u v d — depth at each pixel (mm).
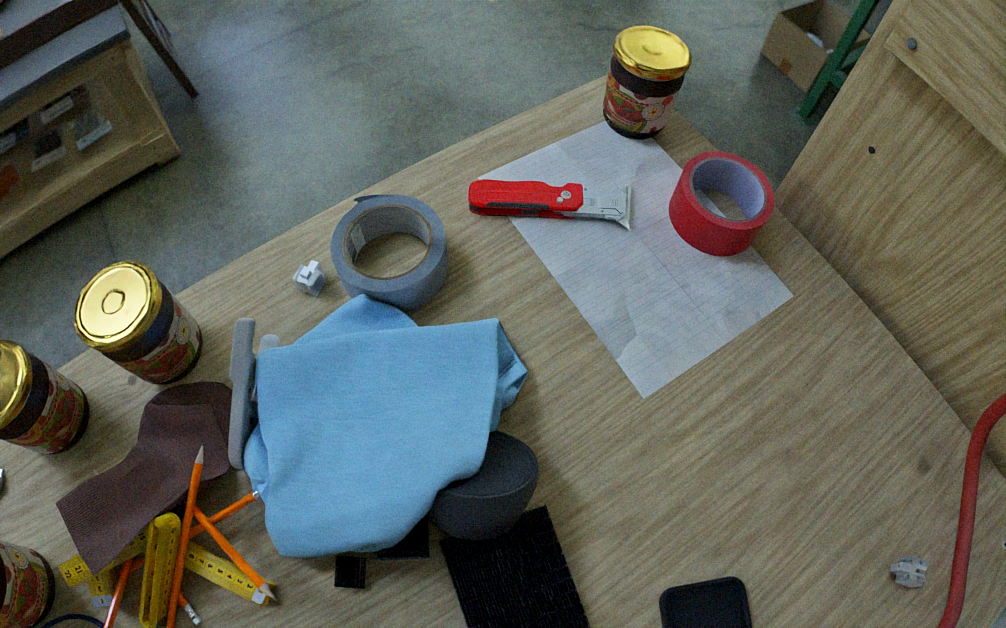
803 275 586
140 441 492
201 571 438
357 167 1749
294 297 568
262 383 483
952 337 504
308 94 1892
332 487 432
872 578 453
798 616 442
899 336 570
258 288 572
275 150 1782
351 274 528
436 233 547
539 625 442
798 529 475
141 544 424
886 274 548
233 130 1824
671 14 2116
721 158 585
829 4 1923
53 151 1582
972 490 460
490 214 606
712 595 450
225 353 541
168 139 1667
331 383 498
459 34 2027
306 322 556
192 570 442
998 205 397
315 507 423
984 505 477
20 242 1565
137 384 525
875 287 570
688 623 441
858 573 456
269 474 439
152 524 413
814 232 613
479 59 1966
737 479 495
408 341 514
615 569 463
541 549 468
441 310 563
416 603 450
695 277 582
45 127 1652
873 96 457
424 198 620
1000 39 315
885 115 456
